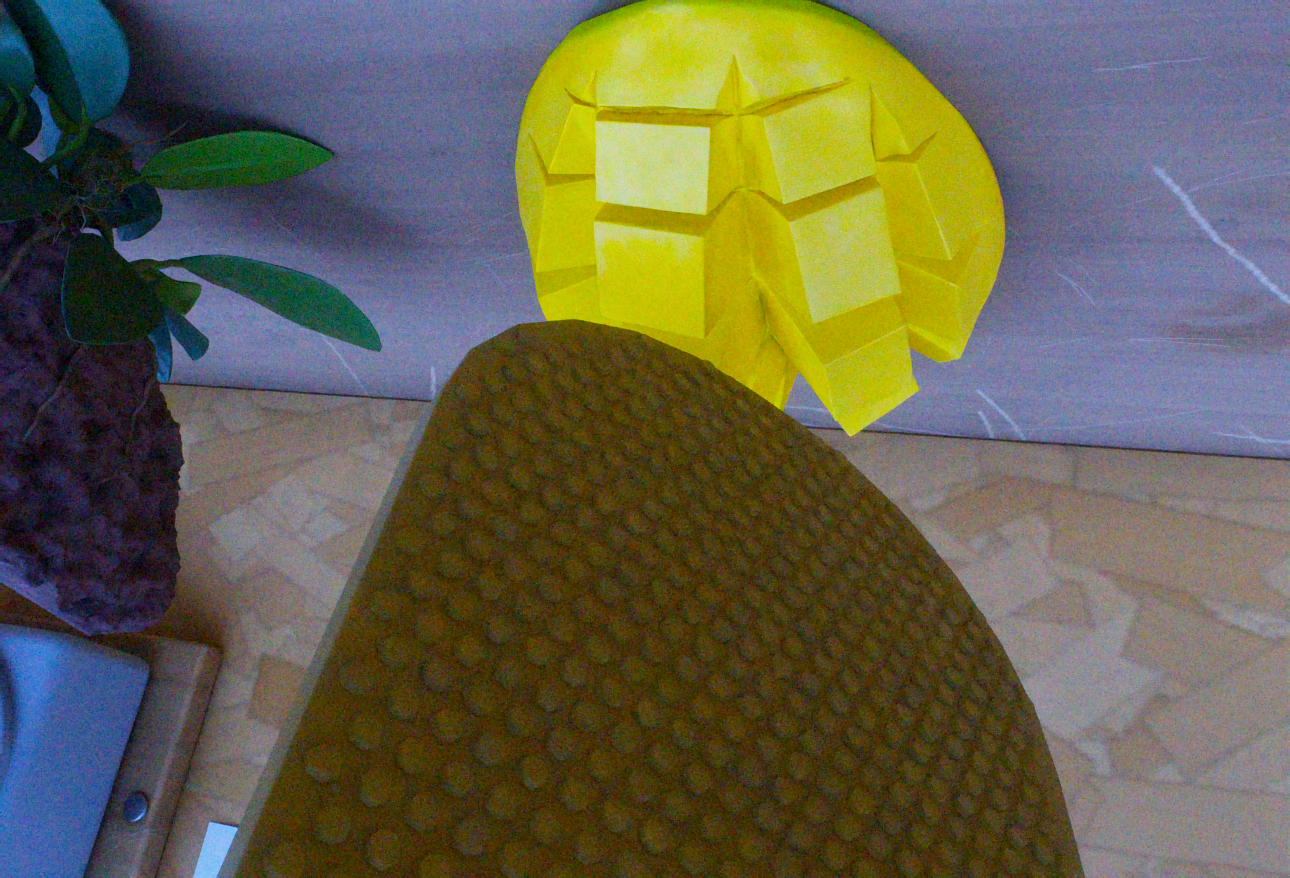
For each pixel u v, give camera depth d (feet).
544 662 0.339
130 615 0.753
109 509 0.711
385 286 0.971
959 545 1.002
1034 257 0.746
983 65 0.589
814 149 0.577
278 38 0.678
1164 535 0.959
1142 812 0.884
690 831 0.331
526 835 0.295
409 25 0.644
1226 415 0.906
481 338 1.036
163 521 0.779
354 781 0.274
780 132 0.570
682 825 0.331
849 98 0.572
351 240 0.903
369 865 0.262
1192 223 0.681
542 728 0.323
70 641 1.019
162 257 0.999
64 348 0.659
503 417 0.406
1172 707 0.907
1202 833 0.868
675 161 0.586
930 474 1.034
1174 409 0.913
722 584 0.422
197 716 1.121
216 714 1.134
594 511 0.406
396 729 0.292
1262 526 0.941
